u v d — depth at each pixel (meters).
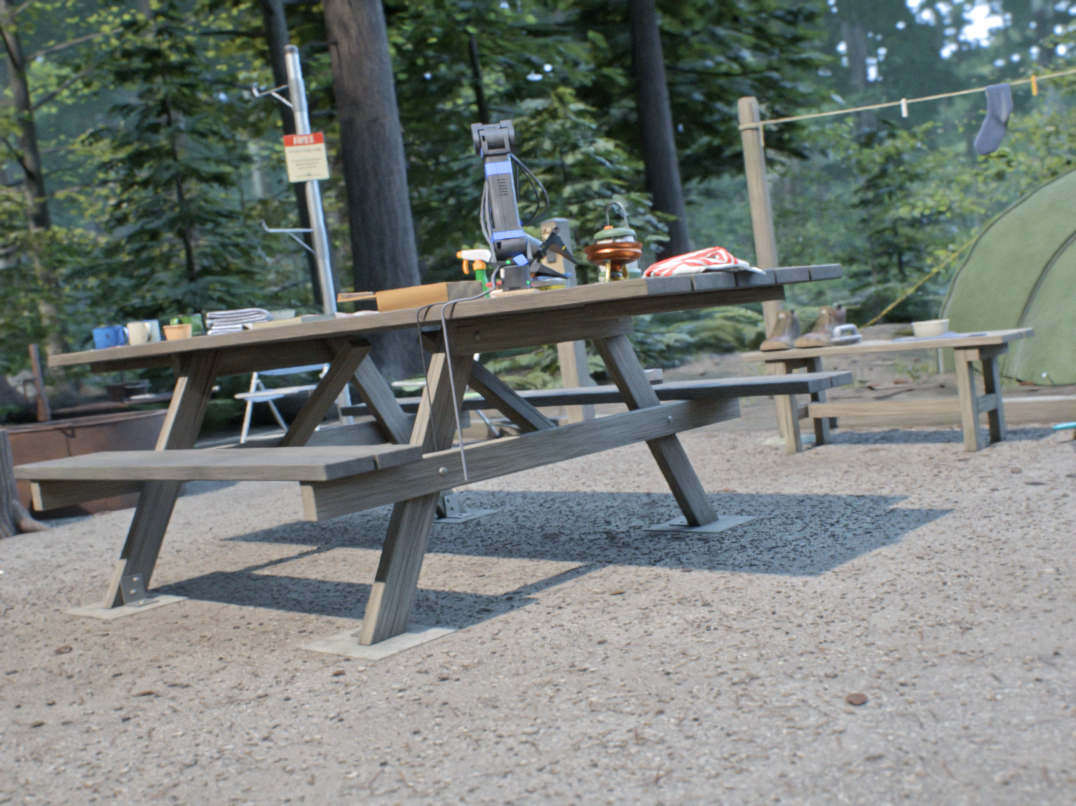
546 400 3.541
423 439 2.516
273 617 2.739
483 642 2.314
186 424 3.214
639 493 4.017
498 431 6.645
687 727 1.726
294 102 4.653
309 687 2.140
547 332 2.779
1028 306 6.353
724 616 2.318
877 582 2.455
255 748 1.840
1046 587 2.275
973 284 6.776
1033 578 2.347
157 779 1.749
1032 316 6.265
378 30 10.515
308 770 1.719
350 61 10.429
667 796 1.489
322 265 4.696
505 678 2.065
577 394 3.462
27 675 2.449
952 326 6.831
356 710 1.976
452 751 1.732
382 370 10.223
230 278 8.812
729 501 3.661
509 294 2.428
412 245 10.678
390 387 9.171
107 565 3.728
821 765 1.534
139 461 2.714
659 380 3.486
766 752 1.598
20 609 3.164
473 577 2.943
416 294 2.596
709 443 5.265
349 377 3.329
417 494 2.441
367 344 3.250
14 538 4.594
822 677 1.878
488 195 2.538
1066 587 2.259
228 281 8.691
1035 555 2.540
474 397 3.806
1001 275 6.642
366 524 3.993
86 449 5.085
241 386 9.524
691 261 2.365
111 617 2.917
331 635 2.508
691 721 1.749
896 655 1.947
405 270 10.554
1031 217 6.711
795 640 2.104
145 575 3.096
